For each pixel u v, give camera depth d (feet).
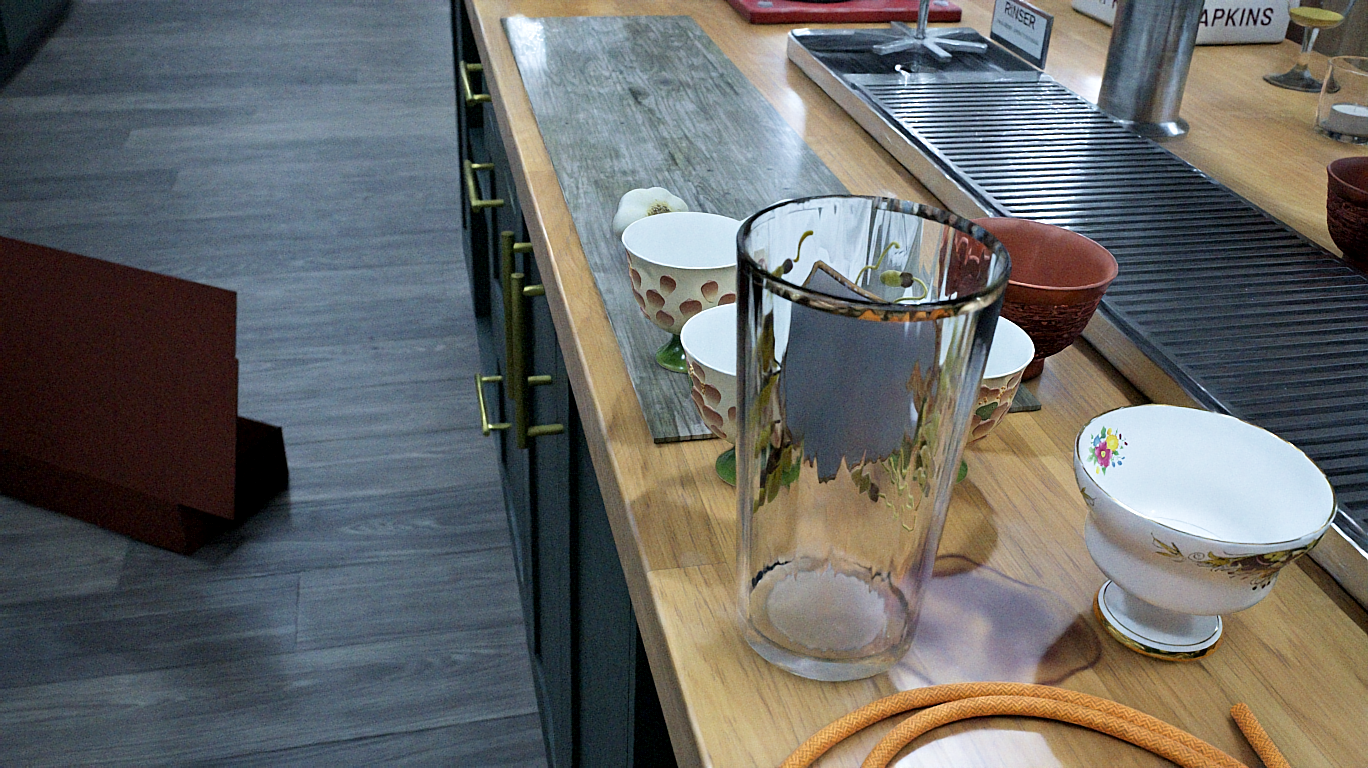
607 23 4.103
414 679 5.770
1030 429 1.979
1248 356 2.041
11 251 6.311
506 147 3.336
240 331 8.663
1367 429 1.849
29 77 13.638
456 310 9.080
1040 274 2.167
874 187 2.899
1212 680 1.487
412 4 17.187
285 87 13.633
